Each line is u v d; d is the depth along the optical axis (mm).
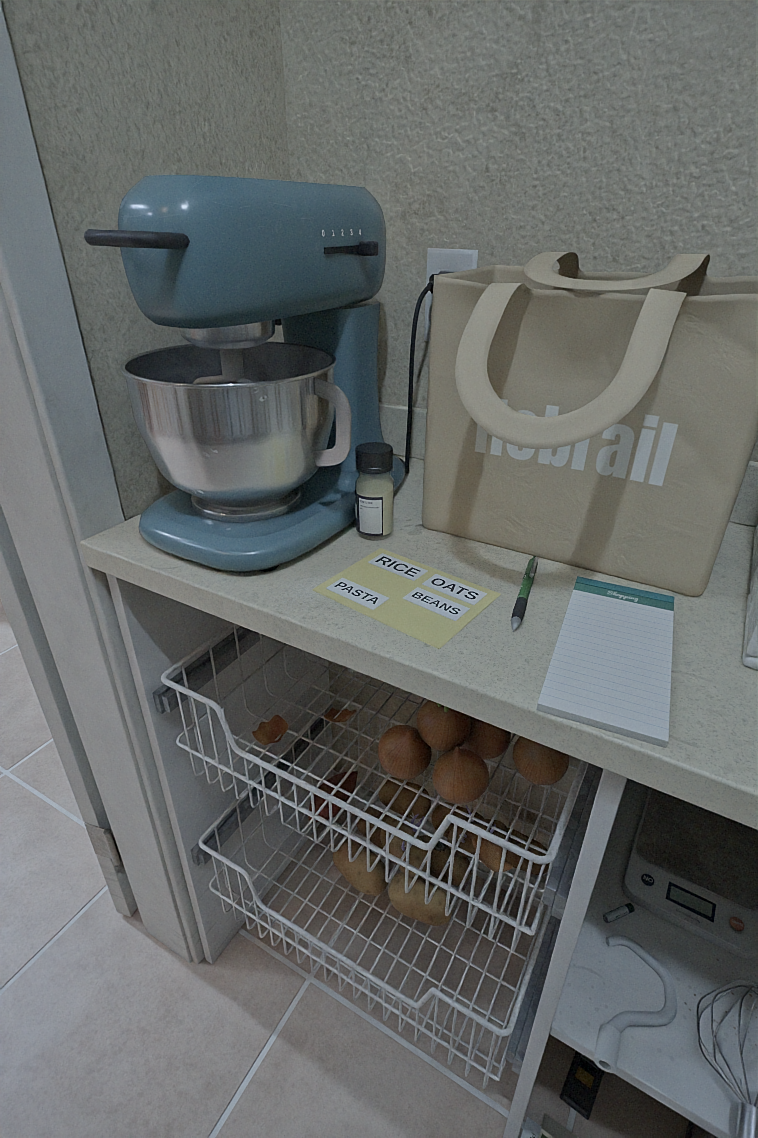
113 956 1158
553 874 595
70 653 815
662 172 630
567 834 634
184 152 685
